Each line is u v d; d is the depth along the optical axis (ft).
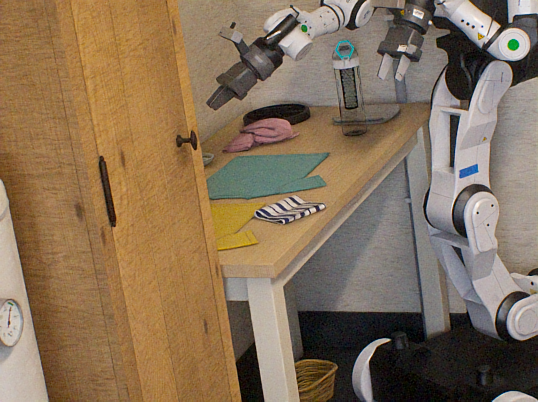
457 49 11.821
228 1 13.833
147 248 8.690
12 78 8.020
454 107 12.281
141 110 8.646
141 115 8.645
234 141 12.738
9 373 6.986
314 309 14.829
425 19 11.210
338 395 13.716
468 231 11.932
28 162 8.167
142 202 8.639
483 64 11.798
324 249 14.552
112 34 8.328
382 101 13.781
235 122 13.738
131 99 8.531
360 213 14.265
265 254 9.925
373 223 14.248
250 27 14.044
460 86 11.935
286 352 10.077
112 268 8.284
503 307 12.415
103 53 8.226
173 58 9.056
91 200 8.092
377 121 12.908
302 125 13.247
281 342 9.995
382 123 12.893
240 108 14.057
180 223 9.111
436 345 13.132
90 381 8.522
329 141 12.563
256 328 10.008
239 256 9.964
